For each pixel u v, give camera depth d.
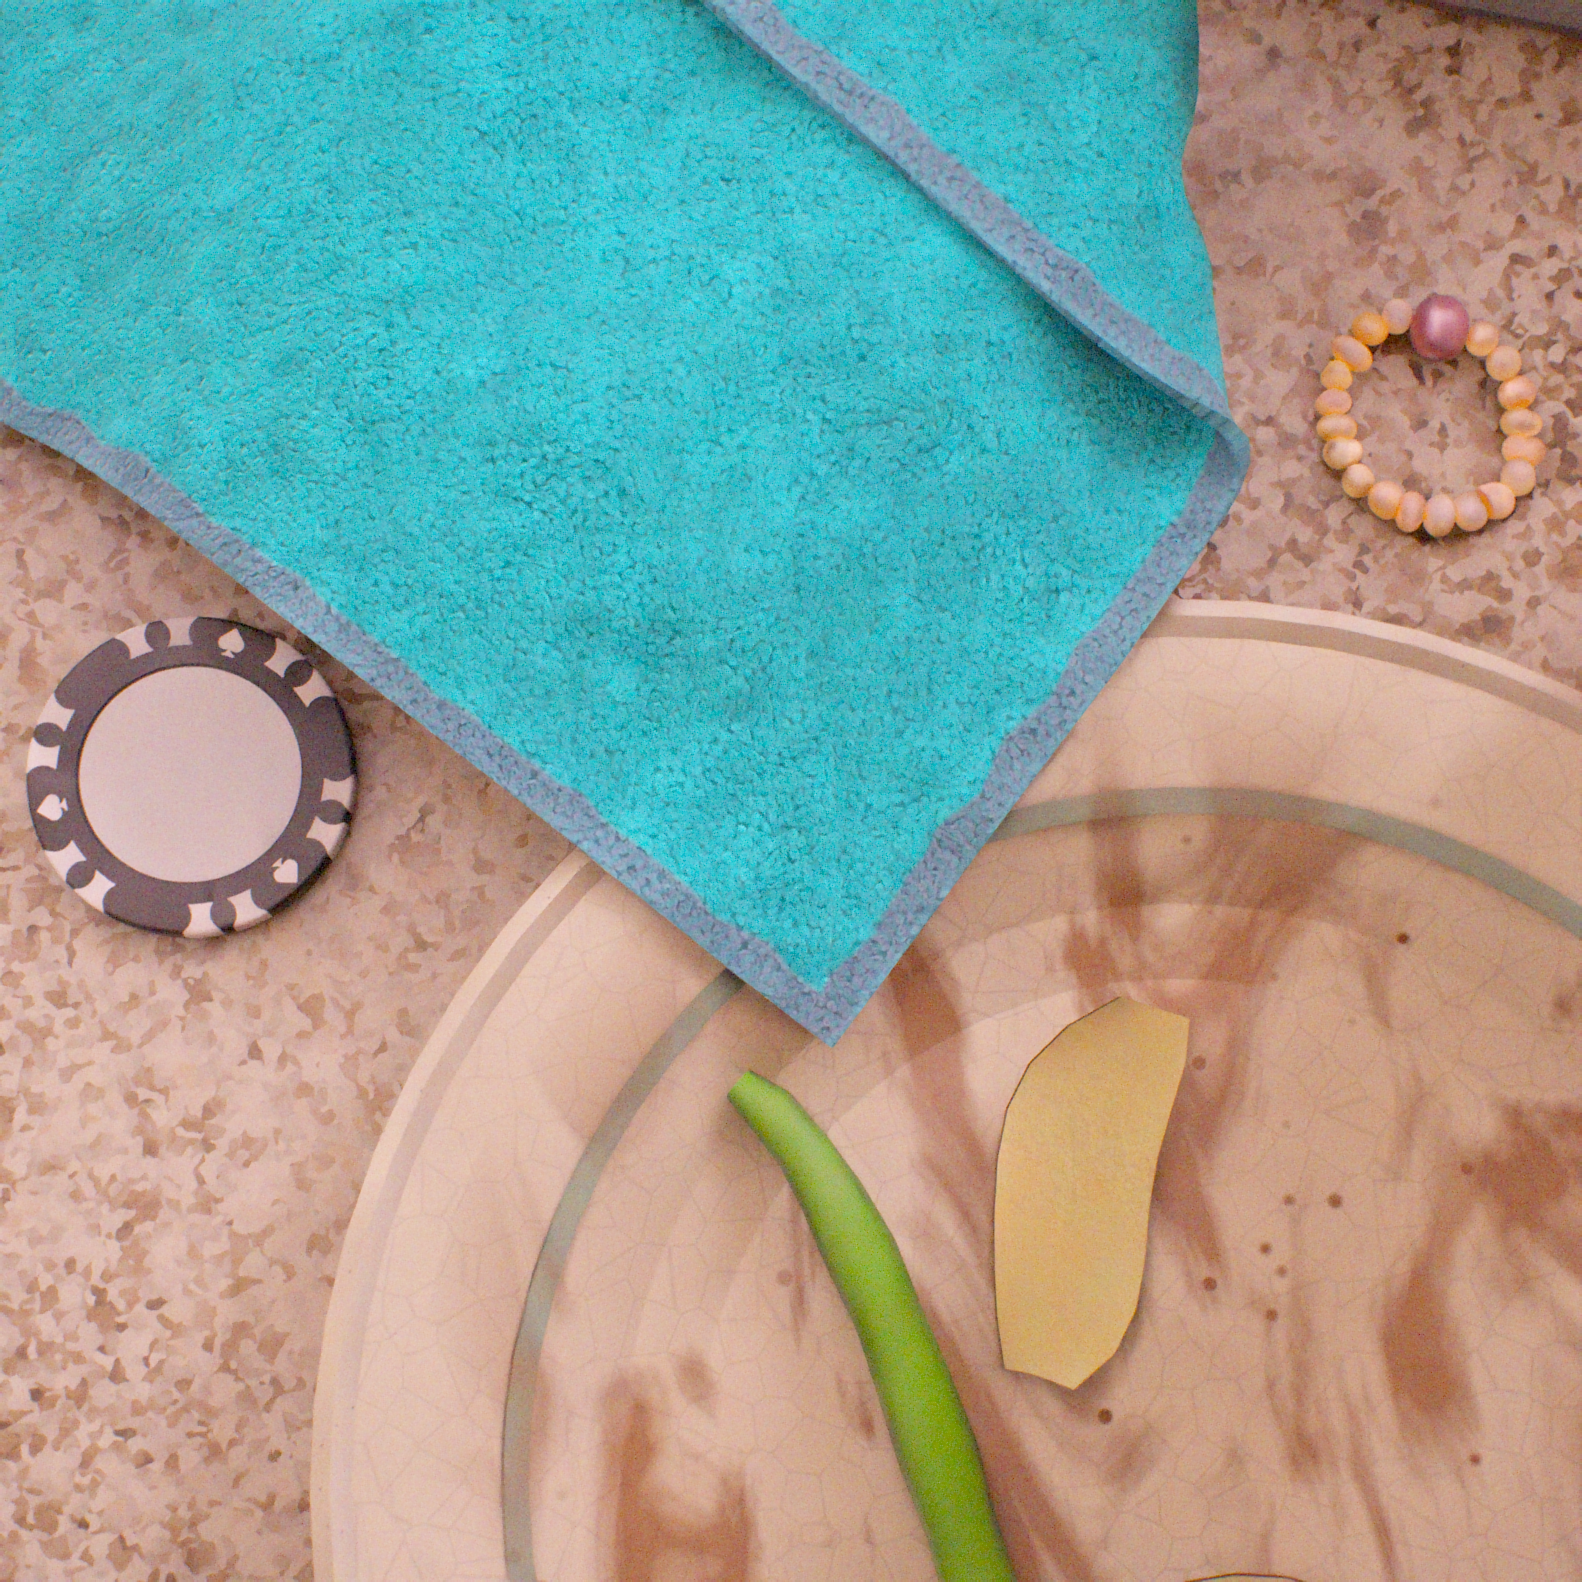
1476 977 0.392
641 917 0.380
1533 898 0.386
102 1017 0.398
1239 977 0.395
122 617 0.406
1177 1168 0.391
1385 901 0.391
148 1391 0.390
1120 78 0.378
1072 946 0.394
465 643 0.374
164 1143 0.395
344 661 0.375
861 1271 0.379
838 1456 0.384
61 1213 0.393
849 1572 0.382
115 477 0.389
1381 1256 0.390
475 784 0.403
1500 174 0.420
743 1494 0.383
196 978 0.399
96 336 0.393
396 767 0.404
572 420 0.371
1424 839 0.386
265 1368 0.391
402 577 0.374
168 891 0.396
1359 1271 0.389
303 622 0.376
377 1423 0.369
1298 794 0.387
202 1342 0.391
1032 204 0.376
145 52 0.395
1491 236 0.418
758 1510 0.383
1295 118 0.420
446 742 0.375
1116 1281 0.387
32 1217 0.393
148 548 0.408
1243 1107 0.392
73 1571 0.386
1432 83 0.422
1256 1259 0.389
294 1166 0.395
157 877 0.396
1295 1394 0.387
